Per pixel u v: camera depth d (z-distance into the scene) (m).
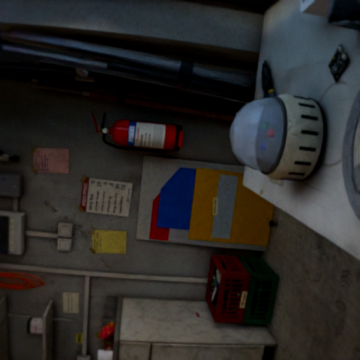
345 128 0.423
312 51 0.522
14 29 0.747
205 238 2.203
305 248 1.736
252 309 2.193
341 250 1.427
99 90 1.950
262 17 0.762
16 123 2.020
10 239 2.058
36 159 2.065
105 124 2.078
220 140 2.168
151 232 2.204
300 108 0.463
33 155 2.062
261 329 2.051
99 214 2.165
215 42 0.761
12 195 2.020
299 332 1.693
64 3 0.713
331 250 1.502
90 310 2.266
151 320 2.031
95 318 2.279
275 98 0.493
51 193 2.112
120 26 0.734
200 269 2.298
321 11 0.461
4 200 2.087
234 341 1.904
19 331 2.240
